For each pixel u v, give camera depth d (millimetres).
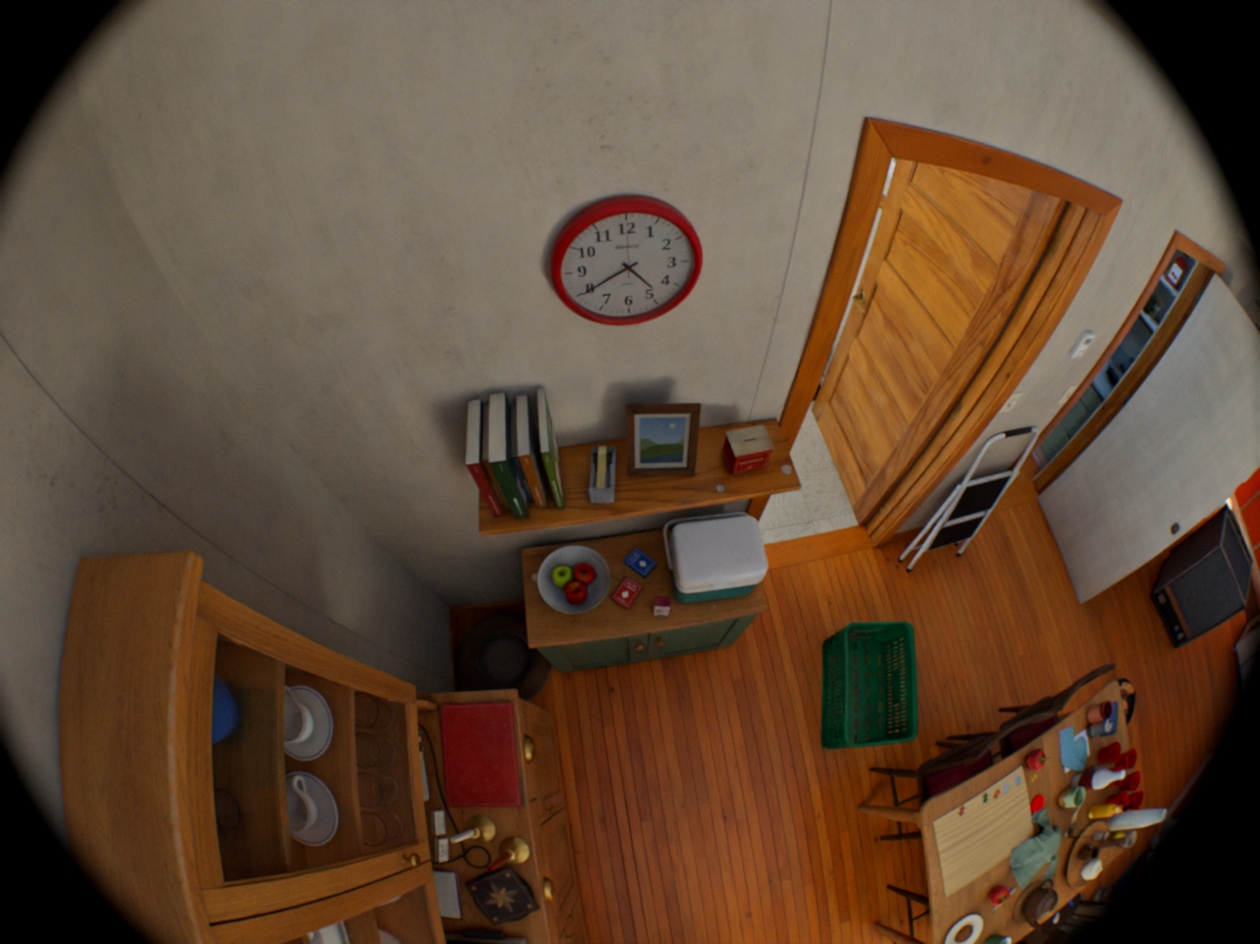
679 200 753
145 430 596
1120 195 644
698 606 1591
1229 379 817
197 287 680
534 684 2017
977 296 1326
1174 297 1396
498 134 614
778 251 858
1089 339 1111
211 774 328
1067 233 859
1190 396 1113
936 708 1880
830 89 578
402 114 552
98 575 378
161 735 284
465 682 2025
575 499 1199
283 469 1076
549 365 1043
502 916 910
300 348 874
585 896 1541
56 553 354
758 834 1666
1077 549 2061
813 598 2279
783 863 1567
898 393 1958
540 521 1170
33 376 322
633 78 565
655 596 1502
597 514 1174
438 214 709
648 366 1087
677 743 1943
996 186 1066
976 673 1939
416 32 450
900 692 1812
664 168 699
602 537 1787
